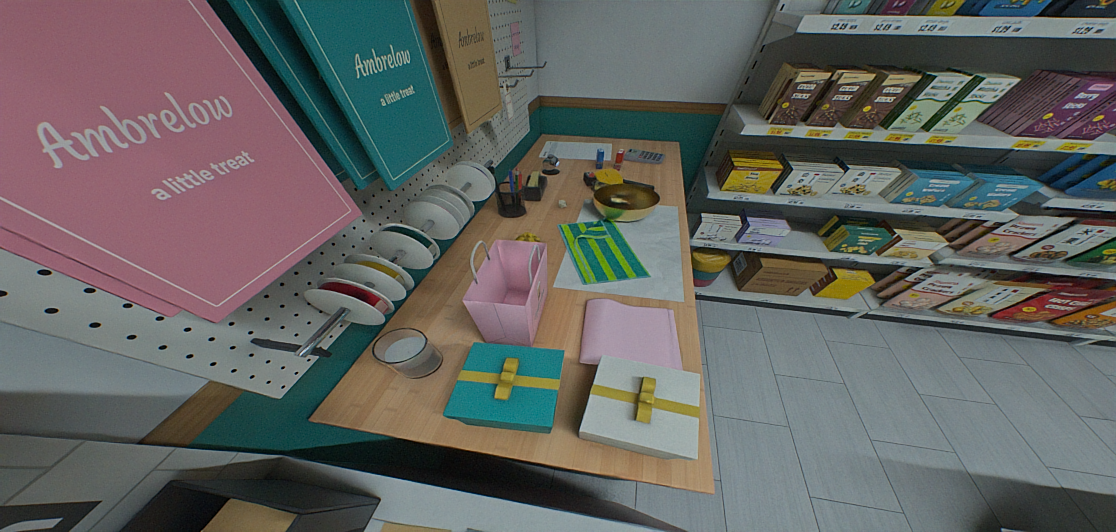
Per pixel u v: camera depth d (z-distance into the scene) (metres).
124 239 0.163
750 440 1.240
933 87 0.825
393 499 0.398
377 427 0.463
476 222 0.865
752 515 1.064
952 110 0.861
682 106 1.222
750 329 1.643
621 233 0.818
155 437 0.311
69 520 0.252
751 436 1.251
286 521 0.310
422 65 0.354
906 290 1.480
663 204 0.939
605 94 1.234
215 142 0.191
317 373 0.494
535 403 0.391
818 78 0.848
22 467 0.225
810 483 1.133
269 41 0.240
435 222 0.507
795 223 1.539
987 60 0.936
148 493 0.299
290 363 0.400
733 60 1.075
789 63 0.934
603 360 0.437
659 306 0.639
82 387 0.262
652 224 0.859
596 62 1.145
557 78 1.212
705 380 1.429
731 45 1.041
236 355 0.336
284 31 0.248
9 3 0.122
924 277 1.447
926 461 1.187
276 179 0.229
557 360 0.437
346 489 0.406
